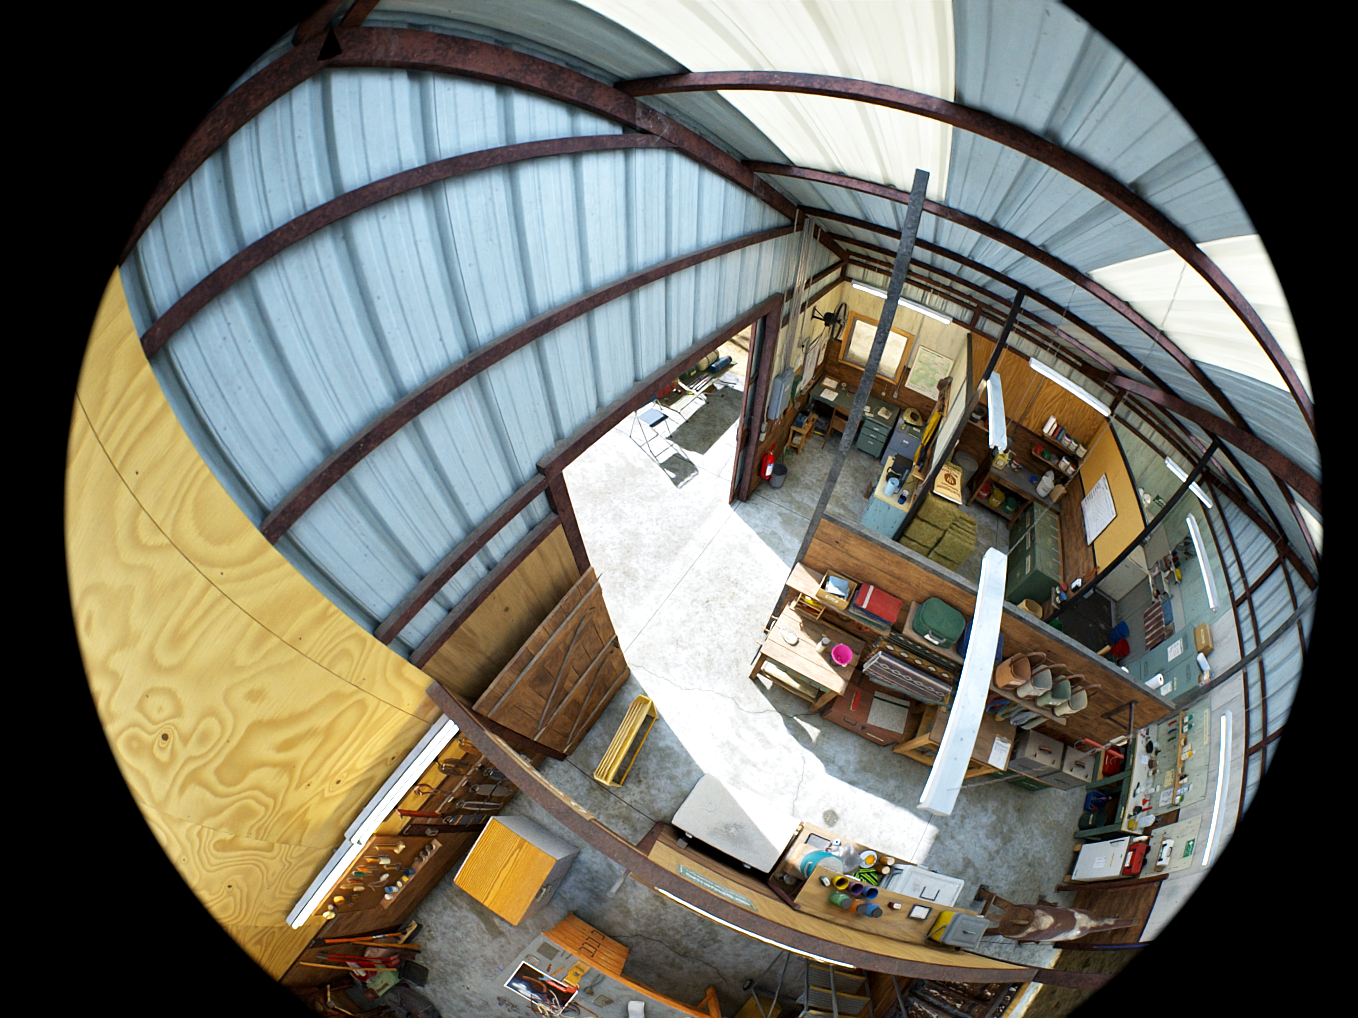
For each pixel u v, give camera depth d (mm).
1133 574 3834
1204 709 1388
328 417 851
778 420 5043
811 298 4200
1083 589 3224
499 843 2167
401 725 1489
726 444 6217
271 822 690
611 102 966
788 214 2629
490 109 708
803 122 1139
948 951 1039
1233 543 1683
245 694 672
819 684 3125
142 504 284
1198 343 685
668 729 3600
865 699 3387
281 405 688
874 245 3557
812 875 1627
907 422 5686
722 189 1917
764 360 3843
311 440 839
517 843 2194
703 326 2566
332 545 1009
